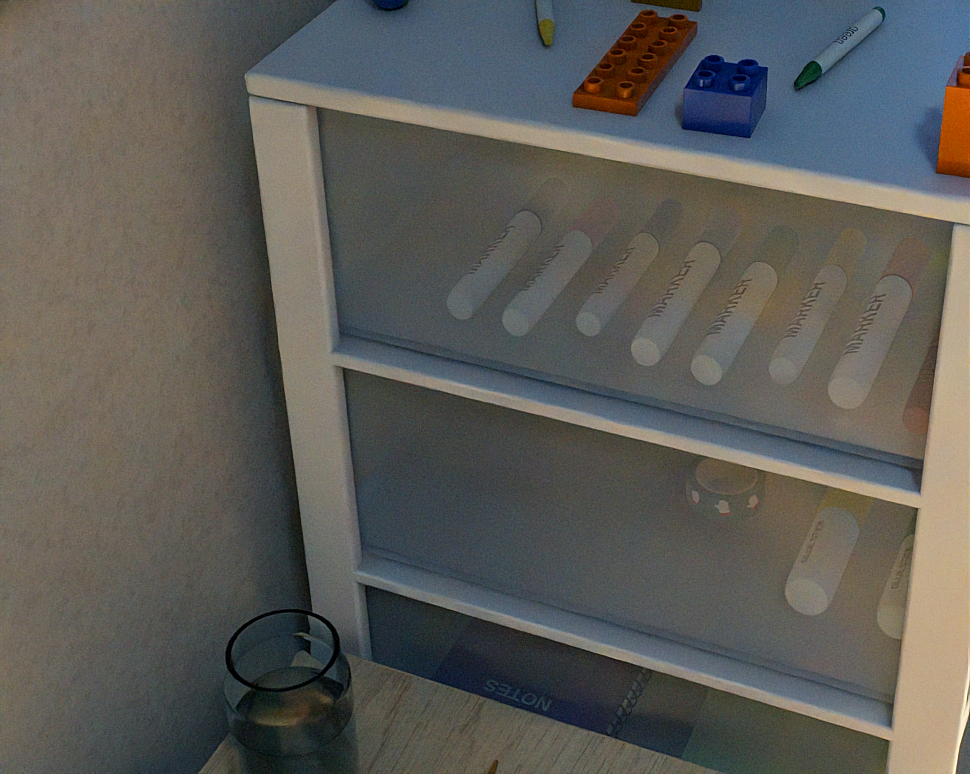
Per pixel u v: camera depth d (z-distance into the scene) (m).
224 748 0.951
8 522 0.806
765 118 0.775
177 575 0.958
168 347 0.903
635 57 0.818
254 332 0.984
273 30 0.937
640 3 0.887
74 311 0.821
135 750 0.954
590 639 0.940
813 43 0.838
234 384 0.974
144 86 0.837
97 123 0.808
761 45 0.839
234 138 0.922
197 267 0.914
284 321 0.914
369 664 1.000
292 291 0.900
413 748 0.945
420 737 0.952
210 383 0.950
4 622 0.819
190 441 0.943
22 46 0.747
